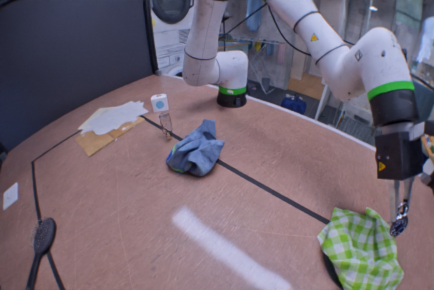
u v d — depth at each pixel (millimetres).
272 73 3210
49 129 746
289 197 441
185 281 291
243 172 514
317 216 390
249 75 3574
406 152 184
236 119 738
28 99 625
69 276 256
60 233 334
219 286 284
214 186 477
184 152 474
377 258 260
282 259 319
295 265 305
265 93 2995
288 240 352
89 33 762
